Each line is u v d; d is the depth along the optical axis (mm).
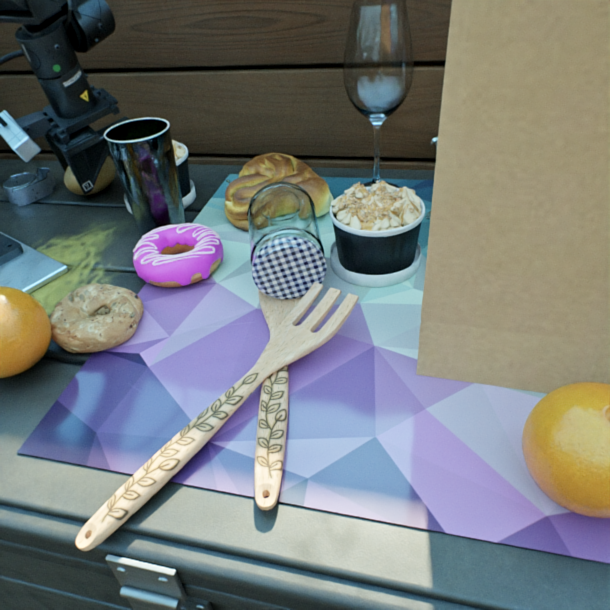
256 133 905
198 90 884
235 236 674
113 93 926
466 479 382
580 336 405
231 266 622
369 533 359
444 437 412
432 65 782
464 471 387
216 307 564
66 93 687
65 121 710
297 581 345
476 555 342
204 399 464
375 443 413
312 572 348
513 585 326
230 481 398
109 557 371
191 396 468
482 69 325
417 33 752
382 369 473
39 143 1029
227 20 805
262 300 554
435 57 765
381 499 376
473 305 417
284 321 506
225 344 517
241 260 630
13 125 692
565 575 328
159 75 885
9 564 507
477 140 349
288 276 527
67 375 505
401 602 329
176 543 372
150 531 375
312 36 789
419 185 737
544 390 435
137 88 909
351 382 464
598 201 347
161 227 634
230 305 564
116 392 480
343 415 437
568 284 384
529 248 378
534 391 438
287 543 359
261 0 777
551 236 369
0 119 688
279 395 442
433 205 382
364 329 516
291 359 464
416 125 831
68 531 386
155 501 392
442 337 440
